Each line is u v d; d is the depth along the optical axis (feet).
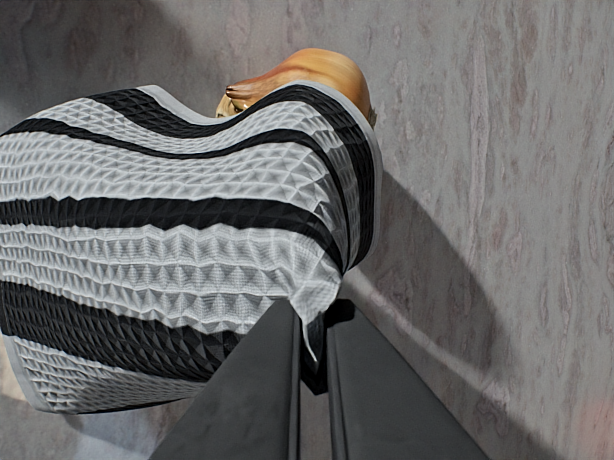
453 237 1.342
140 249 0.485
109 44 0.926
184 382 0.557
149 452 0.994
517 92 1.430
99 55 0.919
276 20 1.078
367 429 0.234
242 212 0.419
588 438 1.660
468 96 1.344
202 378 0.506
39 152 0.700
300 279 0.333
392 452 0.220
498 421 1.455
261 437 0.229
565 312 1.574
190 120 0.886
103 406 0.840
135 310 0.506
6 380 0.874
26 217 0.693
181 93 0.991
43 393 0.852
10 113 0.859
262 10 1.062
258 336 0.310
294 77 0.886
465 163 1.350
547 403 1.554
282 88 0.739
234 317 0.405
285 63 0.925
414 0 1.246
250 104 0.960
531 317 1.501
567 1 1.512
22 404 0.887
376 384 0.265
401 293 1.269
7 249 0.782
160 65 0.970
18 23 0.858
